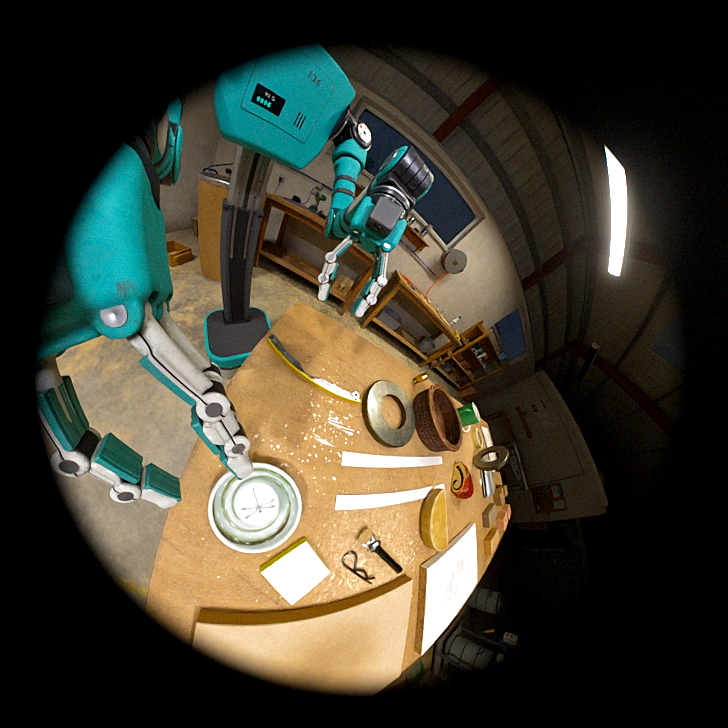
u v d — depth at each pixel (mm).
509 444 2941
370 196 111
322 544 107
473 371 3187
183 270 709
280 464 139
